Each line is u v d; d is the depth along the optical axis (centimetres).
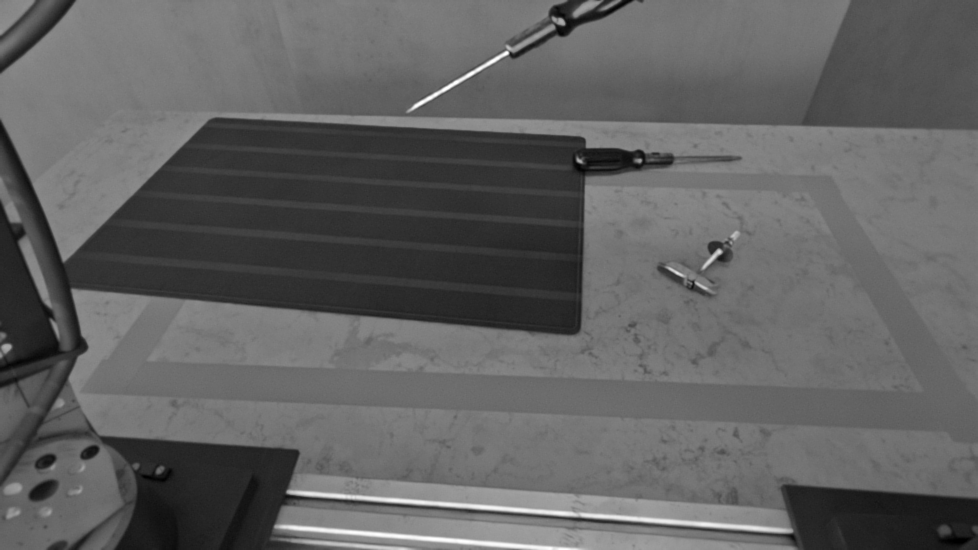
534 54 100.4
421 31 99.2
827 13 91.7
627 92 103.8
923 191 71.4
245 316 58.2
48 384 23.6
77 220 70.7
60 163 80.5
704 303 58.1
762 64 98.2
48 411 23.9
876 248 63.7
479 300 58.7
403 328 56.5
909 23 160.3
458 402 50.0
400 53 102.3
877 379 50.9
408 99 108.5
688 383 51.0
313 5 97.7
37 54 116.2
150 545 32.8
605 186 73.6
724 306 57.8
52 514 27.1
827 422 47.8
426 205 70.9
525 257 63.4
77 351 23.8
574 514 38.8
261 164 78.6
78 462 26.9
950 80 170.3
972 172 74.2
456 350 54.3
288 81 115.7
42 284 62.3
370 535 38.1
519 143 81.3
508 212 69.5
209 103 120.7
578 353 53.8
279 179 75.8
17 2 109.0
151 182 75.9
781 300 58.2
